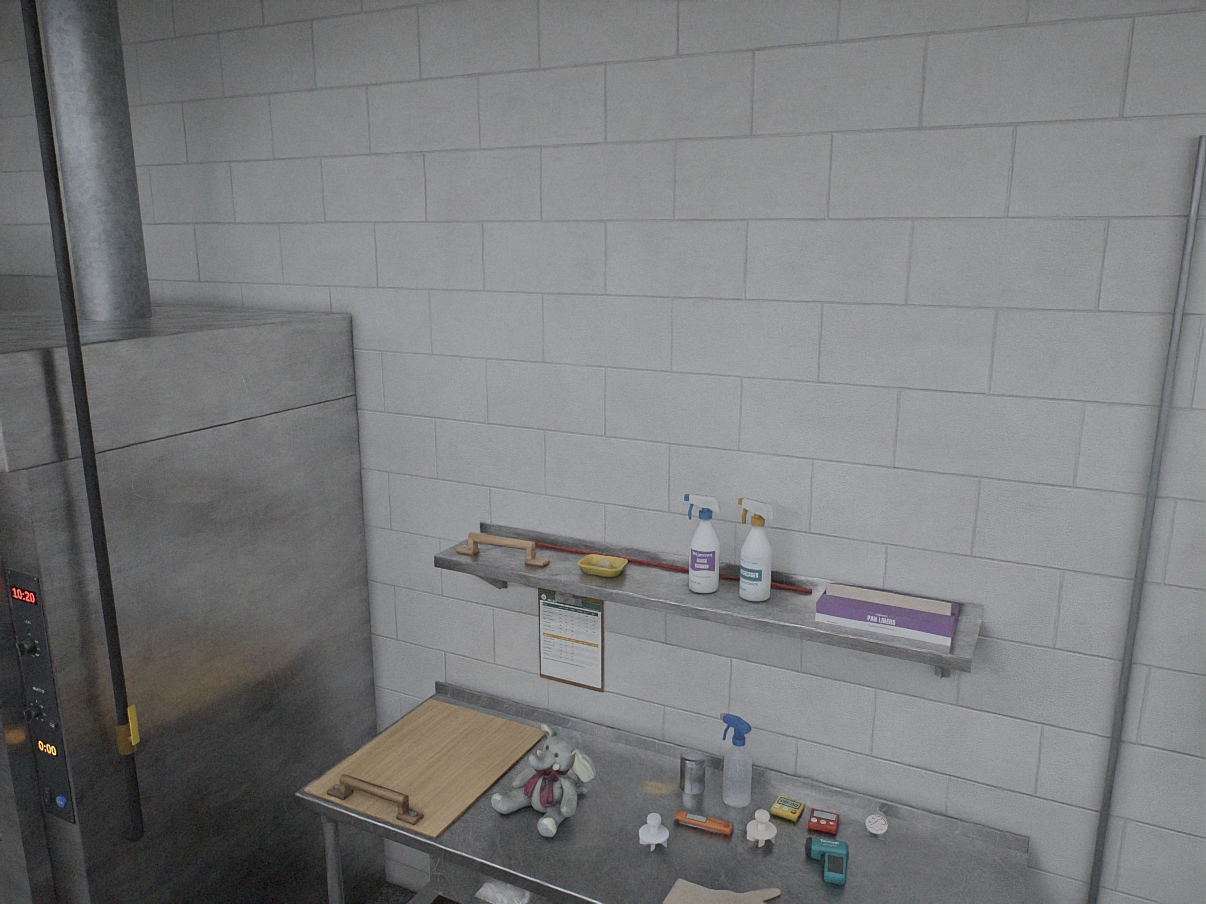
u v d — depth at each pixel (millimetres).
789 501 2468
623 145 2471
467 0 2591
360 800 2518
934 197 2150
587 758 2427
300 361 2837
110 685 2368
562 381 2710
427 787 2577
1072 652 2222
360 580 3199
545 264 2654
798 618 2303
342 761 2720
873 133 2181
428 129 2738
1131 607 2121
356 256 2961
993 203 2097
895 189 2185
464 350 2846
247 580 2741
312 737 3067
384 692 3317
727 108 2325
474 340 2821
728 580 2554
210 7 3020
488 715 2961
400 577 3165
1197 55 1872
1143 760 2200
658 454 2617
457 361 2867
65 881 2417
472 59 2623
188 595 2556
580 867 2265
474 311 2799
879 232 2222
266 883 2948
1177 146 1919
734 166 2347
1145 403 2043
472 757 2724
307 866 3113
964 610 2314
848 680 2499
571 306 2644
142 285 2833
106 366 2263
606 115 2475
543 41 2513
